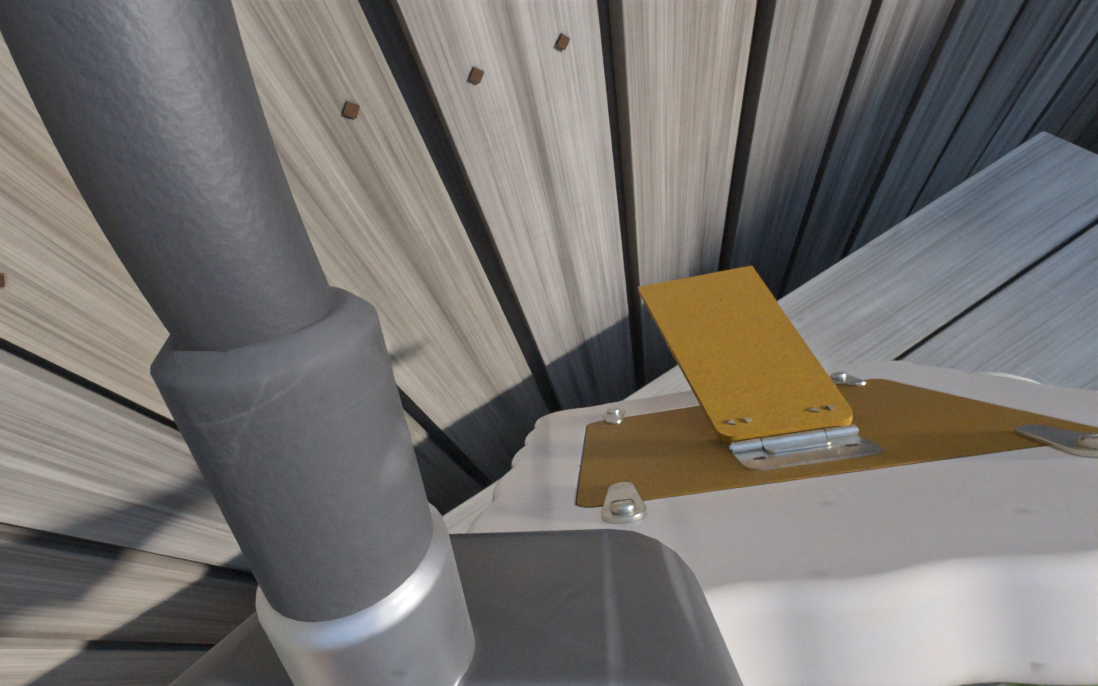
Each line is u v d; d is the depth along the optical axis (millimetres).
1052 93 650
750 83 365
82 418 270
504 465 579
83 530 323
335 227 267
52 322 229
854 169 521
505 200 312
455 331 373
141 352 261
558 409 590
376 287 308
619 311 474
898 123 501
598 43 270
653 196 384
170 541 374
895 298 372
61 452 277
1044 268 362
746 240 503
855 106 442
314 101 220
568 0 246
